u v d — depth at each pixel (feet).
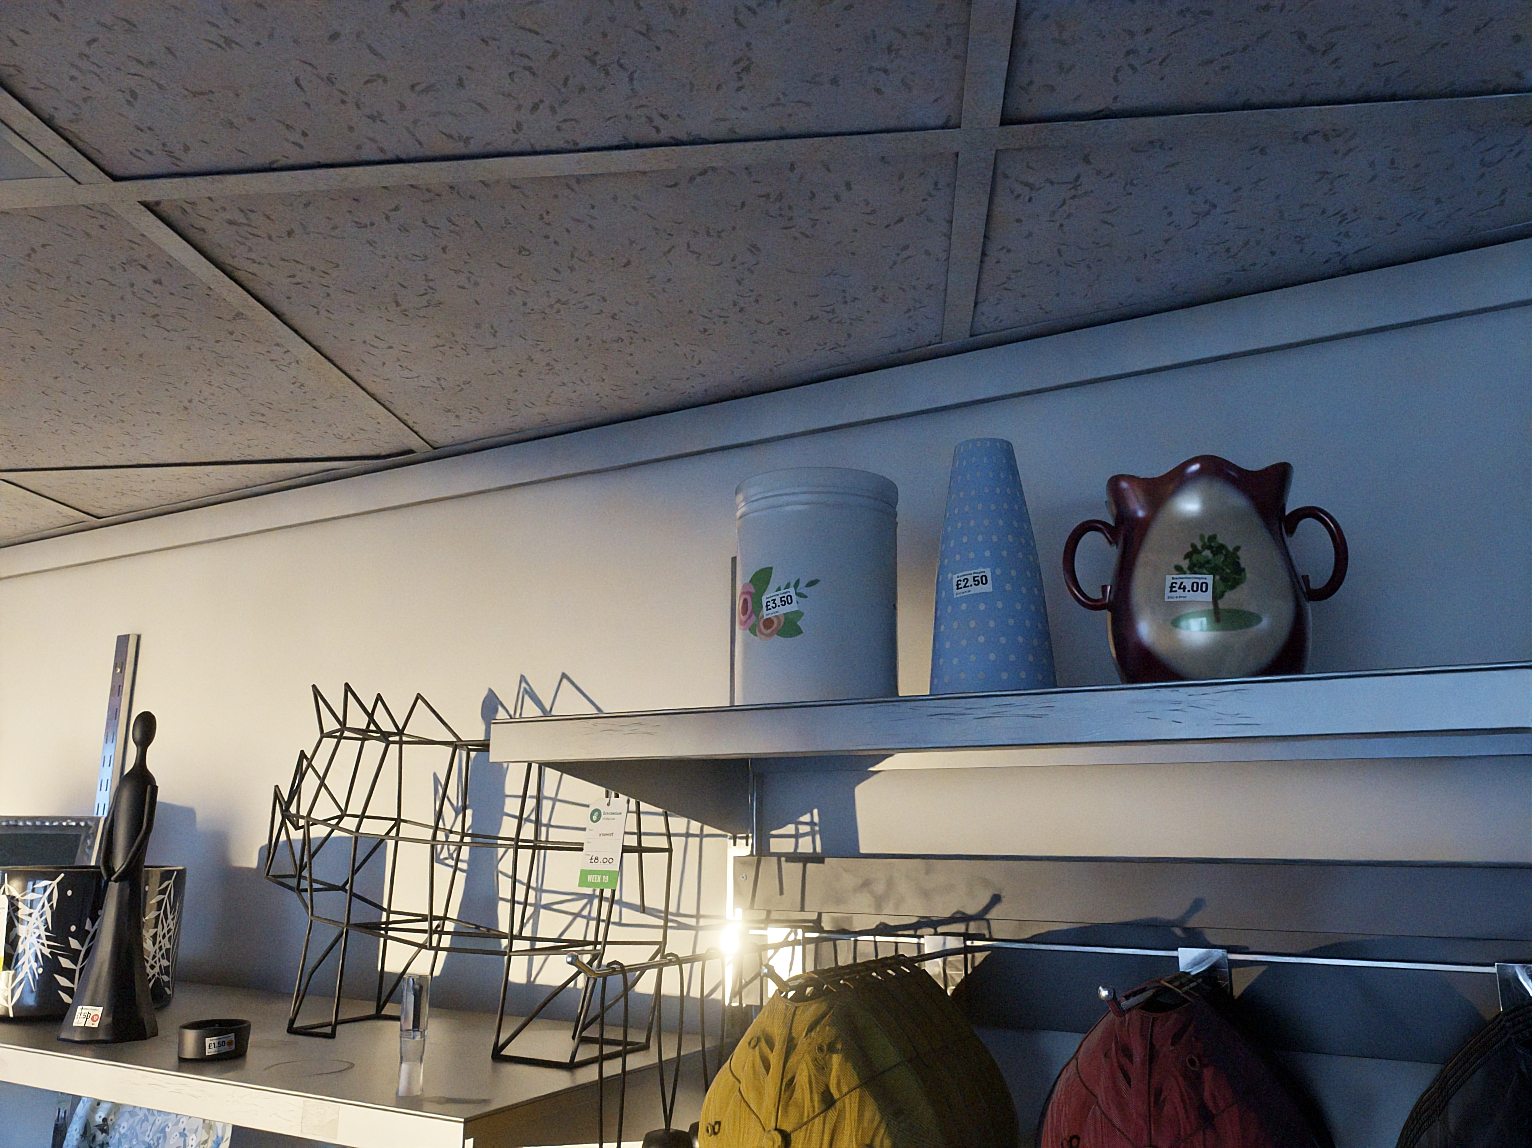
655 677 3.868
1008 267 3.020
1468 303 2.850
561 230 2.845
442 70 2.253
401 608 4.519
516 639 4.200
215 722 4.935
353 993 4.254
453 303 3.229
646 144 2.498
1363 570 2.885
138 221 2.806
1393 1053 2.572
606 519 4.103
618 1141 2.537
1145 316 3.244
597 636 4.021
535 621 4.172
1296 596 2.238
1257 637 2.188
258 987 4.501
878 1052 2.337
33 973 3.667
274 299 3.242
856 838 3.407
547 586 4.176
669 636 3.873
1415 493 2.862
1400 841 2.735
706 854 3.643
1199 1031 2.223
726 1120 2.321
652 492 4.025
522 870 3.984
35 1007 3.649
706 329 3.373
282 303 3.265
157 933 3.918
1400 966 2.597
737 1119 2.302
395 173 2.594
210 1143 3.894
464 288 3.141
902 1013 2.512
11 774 5.606
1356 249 2.897
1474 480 2.805
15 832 4.610
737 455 3.880
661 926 3.672
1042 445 3.361
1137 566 2.323
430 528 4.526
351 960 4.290
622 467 4.103
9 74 2.284
